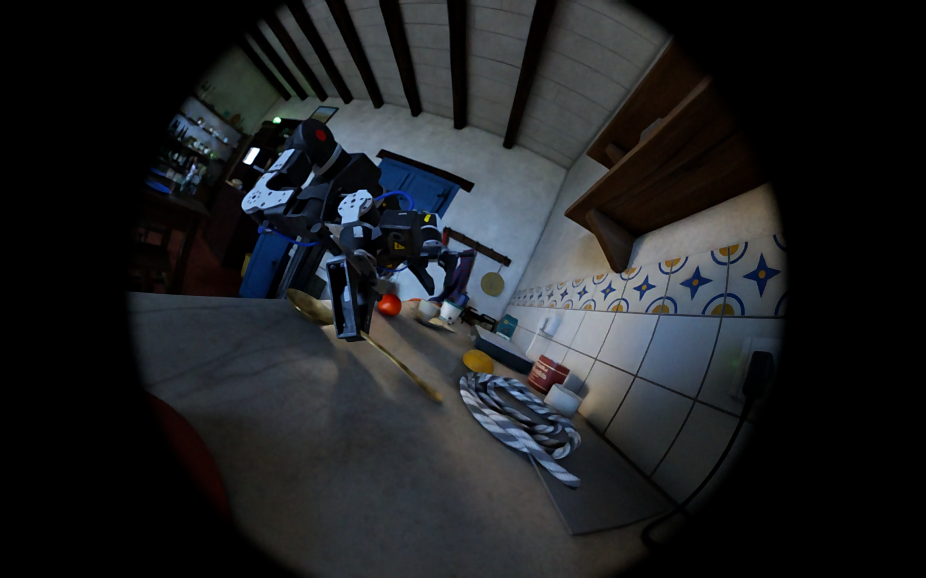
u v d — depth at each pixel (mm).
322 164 369
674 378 206
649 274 364
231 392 66
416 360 282
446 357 370
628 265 466
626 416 260
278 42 874
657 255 362
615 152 490
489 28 771
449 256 374
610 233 473
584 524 74
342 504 55
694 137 145
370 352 228
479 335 609
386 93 1793
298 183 317
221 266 1414
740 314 121
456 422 176
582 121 1215
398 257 361
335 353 181
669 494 96
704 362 163
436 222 425
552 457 156
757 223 98
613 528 67
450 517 72
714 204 200
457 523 69
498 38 835
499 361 579
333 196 270
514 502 95
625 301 416
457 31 798
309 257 454
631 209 393
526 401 307
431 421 160
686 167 201
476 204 1825
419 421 152
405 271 1802
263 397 82
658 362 253
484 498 93
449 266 357
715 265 189
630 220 427
